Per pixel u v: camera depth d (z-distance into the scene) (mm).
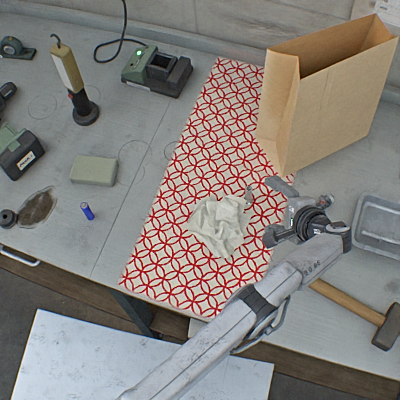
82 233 1208
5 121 1371
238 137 1304
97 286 1842
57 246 1196
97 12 1476
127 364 1050
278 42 1333
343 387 1631
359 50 1136
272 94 1080
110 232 1206
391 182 1227
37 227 1221
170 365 673
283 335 1077
